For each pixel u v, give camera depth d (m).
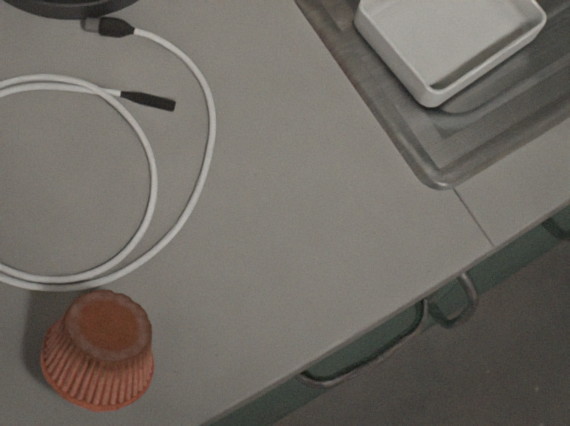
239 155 0.805
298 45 0.858
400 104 0.840
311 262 0.769
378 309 0.757
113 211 0.771
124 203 0.775
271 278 0.760
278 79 0.841
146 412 0.701
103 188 0.779
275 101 0.831
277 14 0.870
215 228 0.774
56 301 0.732
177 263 0.757
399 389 1.603
